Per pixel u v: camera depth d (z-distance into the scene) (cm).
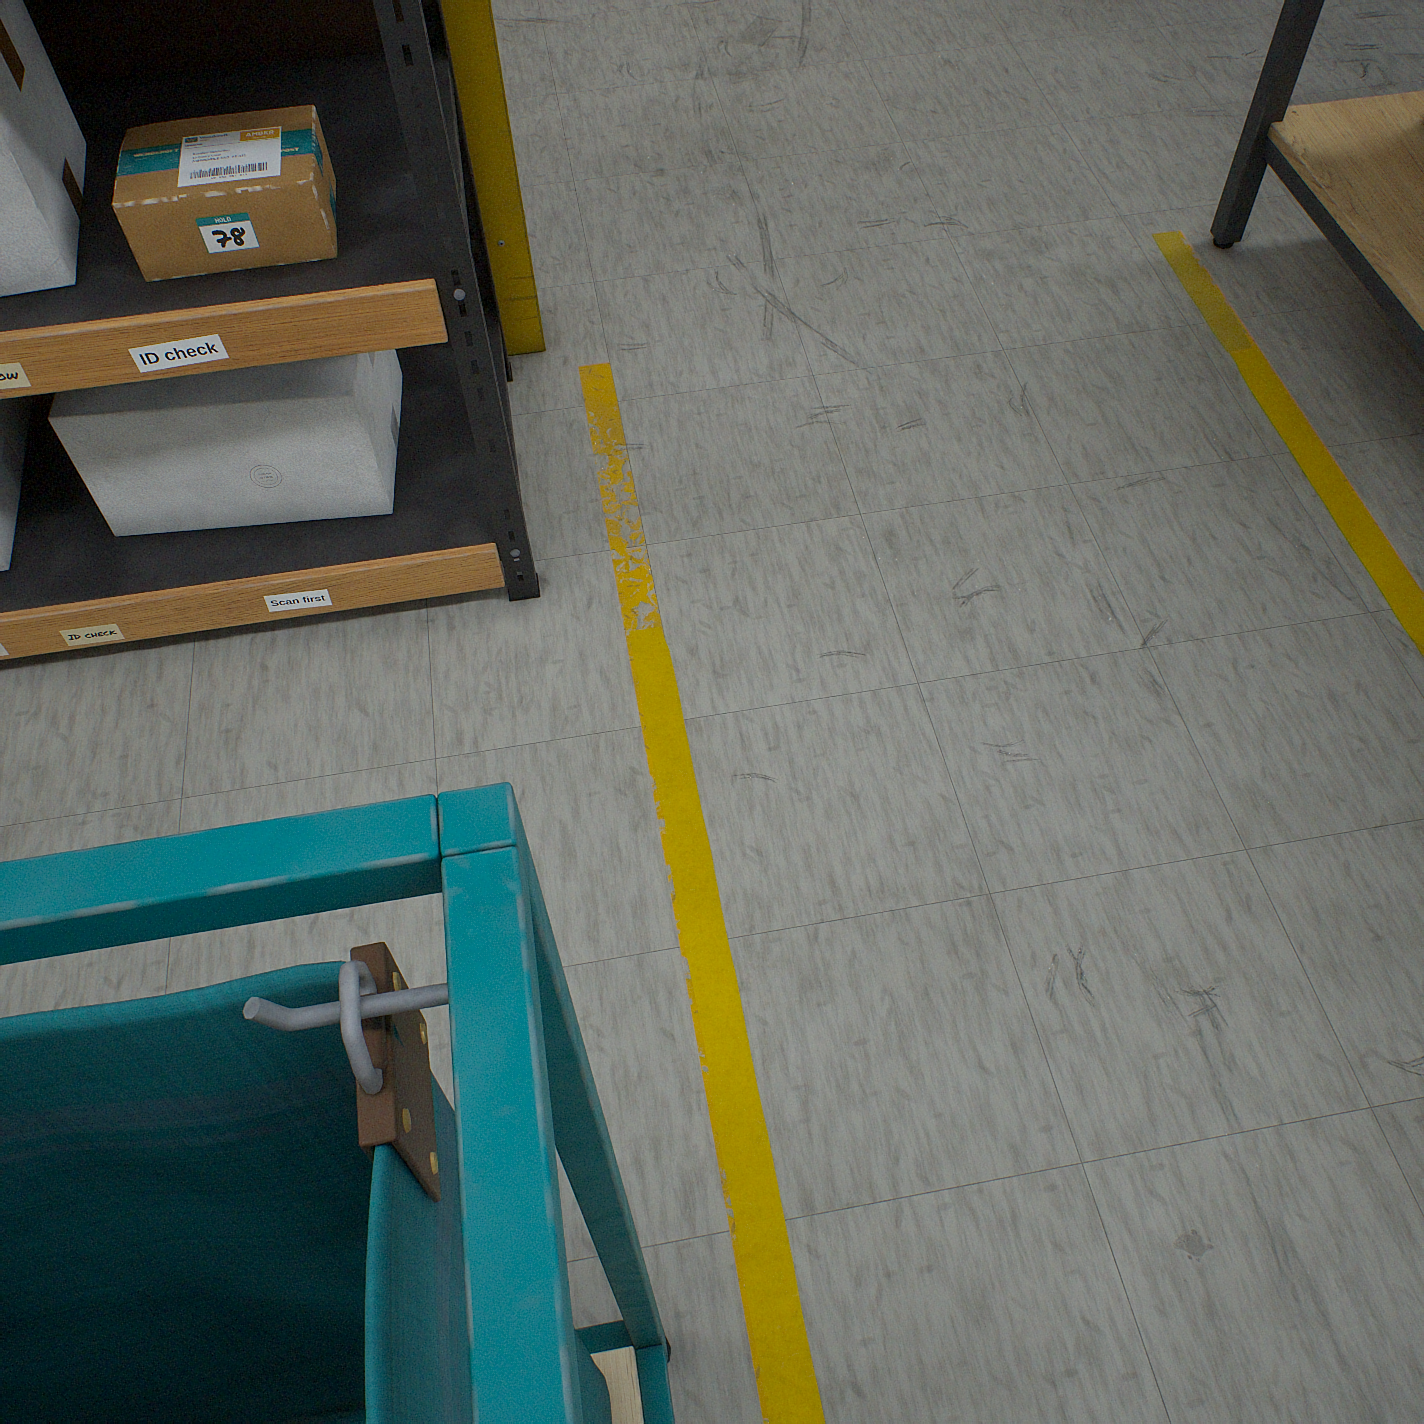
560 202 226.9
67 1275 63.4
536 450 189.2
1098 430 189.3
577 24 264.6
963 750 156.2
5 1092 46.4
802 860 147.7
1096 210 222.2
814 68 252.3
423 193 123.9
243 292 130.9
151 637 163.8
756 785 153.9
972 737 157.3
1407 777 152.7
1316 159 190.6
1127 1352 116.9
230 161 129.0
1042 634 166.7
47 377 131.3
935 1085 131.8
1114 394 193.9
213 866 40.7
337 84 154.9
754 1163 127.5
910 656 165.0
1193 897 143.9
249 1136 52.1
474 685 163.6
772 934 142.3
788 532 178.4
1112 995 137.2
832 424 191.3
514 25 264.9
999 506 180.5
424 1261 42.6
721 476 185.2
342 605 165.3
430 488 169.2
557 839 150.0
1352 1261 121.1
